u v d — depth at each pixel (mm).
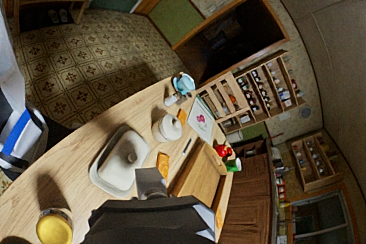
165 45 2305
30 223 76
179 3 1844
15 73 77
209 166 594
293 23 1292
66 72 780
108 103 1054
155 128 407
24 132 145
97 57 1076
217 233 458
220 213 512
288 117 2180
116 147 267
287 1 1031
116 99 1135
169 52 2314
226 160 783
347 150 975
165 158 408
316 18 724
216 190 566
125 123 357
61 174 178
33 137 189
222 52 7537
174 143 486
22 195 90
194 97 751
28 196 100
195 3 1760
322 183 1102
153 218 74
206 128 714
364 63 346
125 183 239
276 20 1401
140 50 1663
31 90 508
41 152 334
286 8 1193
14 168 120
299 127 2154
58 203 140
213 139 743
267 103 2077
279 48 1648
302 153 1884
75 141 230
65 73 772
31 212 90
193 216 76
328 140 1565
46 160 162
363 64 364
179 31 2181
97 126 287
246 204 1451
